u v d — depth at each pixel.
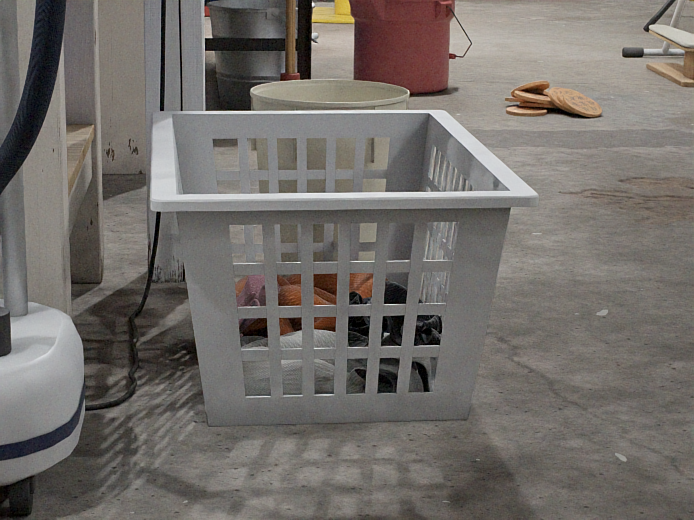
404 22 4.145
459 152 1.981
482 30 5.774
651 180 3.153
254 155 3.338
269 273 1.701
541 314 2.210
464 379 1.774
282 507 1.547
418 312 1.738
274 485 1.600
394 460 1.671
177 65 2.268
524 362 2.000
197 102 2.284
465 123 3.771
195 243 1.679
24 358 1.505
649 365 1.995
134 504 1.549
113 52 3.063
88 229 2.311
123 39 3.059
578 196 2.994
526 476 1.633
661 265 2.484
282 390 1.754
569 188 3.050
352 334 1.824
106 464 1.649
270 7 4.044
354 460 1.669
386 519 1.522
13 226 1.616
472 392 1.782
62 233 1.761
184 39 2.260
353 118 2.195
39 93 1.293
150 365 1.968
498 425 1.777
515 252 2.553
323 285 2.135
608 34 5.700
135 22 3.052
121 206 2.843
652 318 2.198
